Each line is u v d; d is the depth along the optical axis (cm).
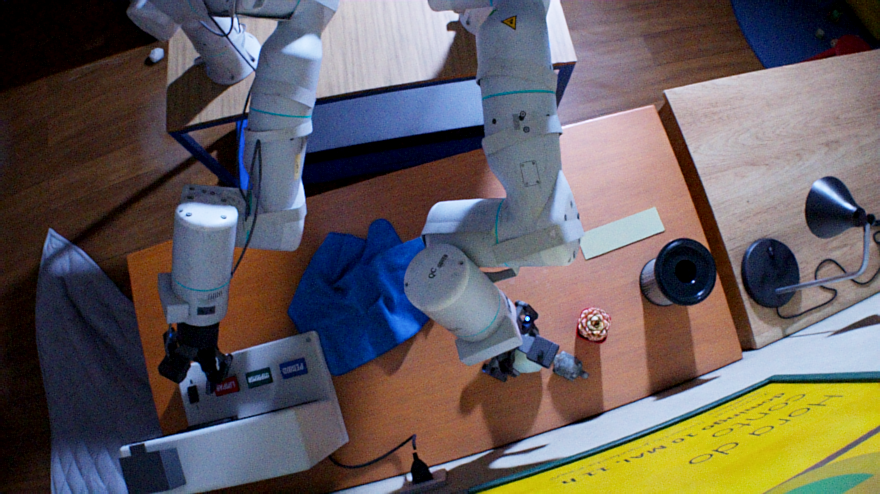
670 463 52.1
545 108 77.0
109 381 187.2
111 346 198.2
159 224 209.3
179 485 72.7
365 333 112.1
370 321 112.6
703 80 221.6
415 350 111.7
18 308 202.3
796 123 126.1
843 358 71.6
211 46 125.4
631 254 115.4
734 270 118.8
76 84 222.5
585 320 105.6
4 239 208.3
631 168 119.1
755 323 116.5
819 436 40.6
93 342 192.5
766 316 116.8
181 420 108.6
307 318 111.9
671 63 222.9
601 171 118.9
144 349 111.4
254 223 88.8
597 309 106.4
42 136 217.7
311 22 87.3
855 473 30.3
